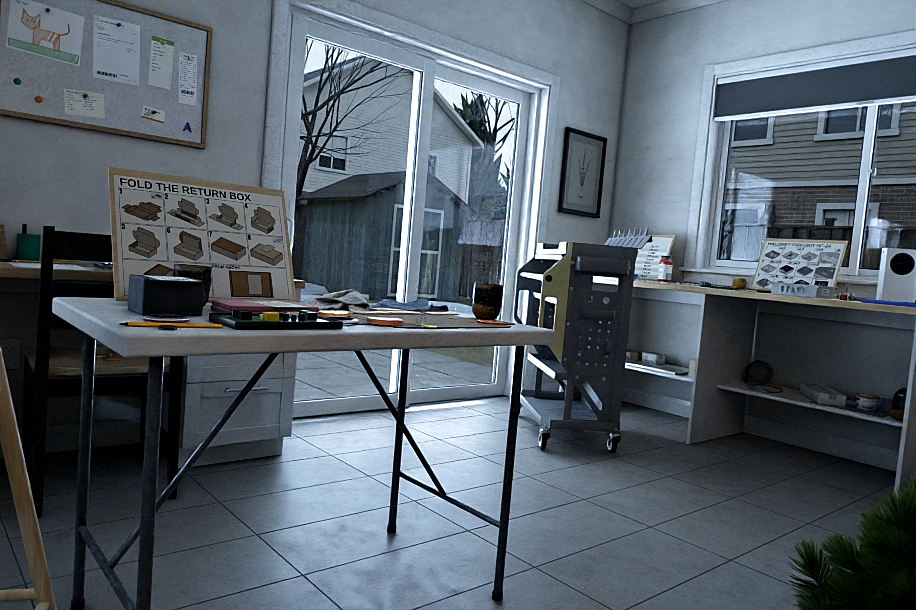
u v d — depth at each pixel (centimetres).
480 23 387.5
